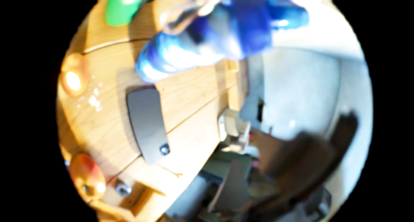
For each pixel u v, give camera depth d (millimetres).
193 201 1550
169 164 194
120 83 94
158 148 162
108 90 76
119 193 53
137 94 122
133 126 117
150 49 76
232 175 100
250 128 1779
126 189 71
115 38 57
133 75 114
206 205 1786
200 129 308
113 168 70
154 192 118
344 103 378
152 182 141
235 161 124
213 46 61
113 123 87
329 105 727
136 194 93
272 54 1031
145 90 135
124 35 70
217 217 1530
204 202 1886
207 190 2155
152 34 122
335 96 589
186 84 238
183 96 233
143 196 100
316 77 762
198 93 286
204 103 319
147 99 140
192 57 71
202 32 51
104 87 68
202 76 296
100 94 63
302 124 1175
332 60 419
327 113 789
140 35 100
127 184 85
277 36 561
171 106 202
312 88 873
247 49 58
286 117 1313
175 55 74
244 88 1009
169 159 195
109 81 75
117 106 94
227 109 479
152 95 149
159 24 125
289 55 896
